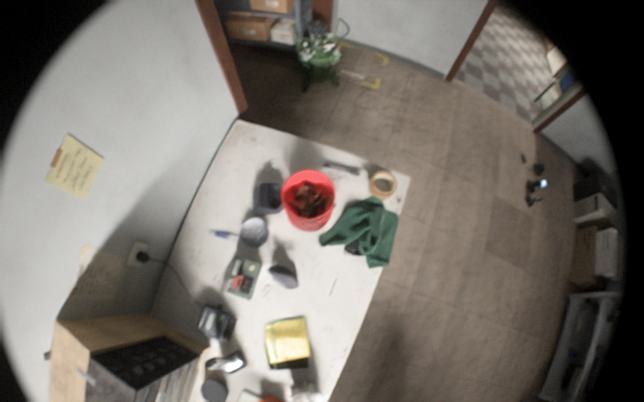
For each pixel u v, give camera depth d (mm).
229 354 963
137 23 394
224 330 965
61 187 429
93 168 510
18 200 316
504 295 1714
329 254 1021
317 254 1022
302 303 997
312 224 858
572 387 1344
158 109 653
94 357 492
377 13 1577
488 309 1704
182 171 928
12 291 336
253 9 1549
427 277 1746
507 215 1801
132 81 500
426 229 1792
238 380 957
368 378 1657
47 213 410
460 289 1730
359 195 1052
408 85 1969
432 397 1624
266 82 1980
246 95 1963
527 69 2064
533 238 1772
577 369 1385
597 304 1495
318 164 1072
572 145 1690
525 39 2178
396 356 1675
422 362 1664
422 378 1647
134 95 534
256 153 1083
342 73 1986
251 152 1084
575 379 1354
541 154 1886
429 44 1682
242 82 1985
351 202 1048
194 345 912
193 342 937
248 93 1966
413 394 1631
